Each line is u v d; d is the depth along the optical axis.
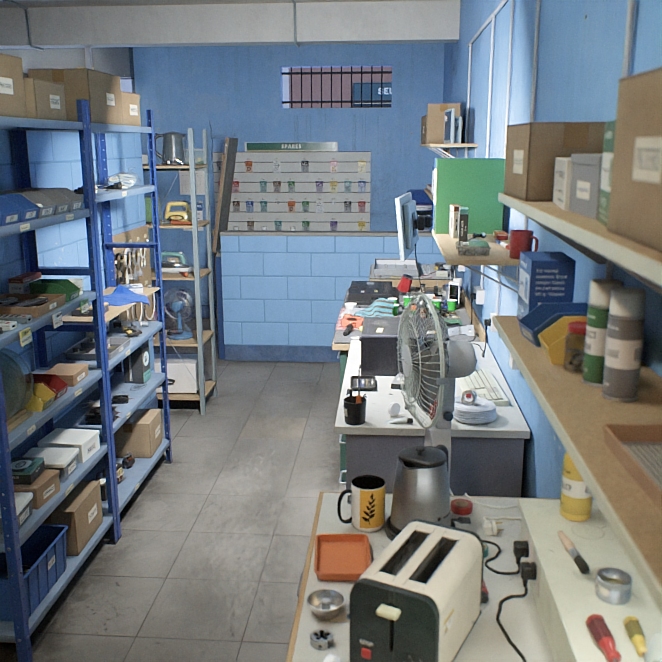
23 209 2.772
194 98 7.677
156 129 7.777
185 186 7.887
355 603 1.373
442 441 2.327
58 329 3.381
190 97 7.678
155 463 4.170
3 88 2.503
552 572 1.469
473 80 4.789
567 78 2.256
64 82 3.223
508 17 3.402
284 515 3.826
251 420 5.147
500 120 3.602
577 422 1.211
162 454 4.299
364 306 4.858
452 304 4.706
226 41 5.951
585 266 2.021
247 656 2.774
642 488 0.970
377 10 5.815
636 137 0.936
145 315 4.880
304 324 6.459
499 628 1.527
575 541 1.583
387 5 5.802
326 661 1.356
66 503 3.213
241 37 5.935
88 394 4.043
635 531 0.870
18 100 2.604
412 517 1.822
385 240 6.241
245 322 6.495
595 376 1.384
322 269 6.337
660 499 0.907
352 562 1.765
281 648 2.817
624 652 1.237
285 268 6.357
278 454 4.581
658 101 0.860
